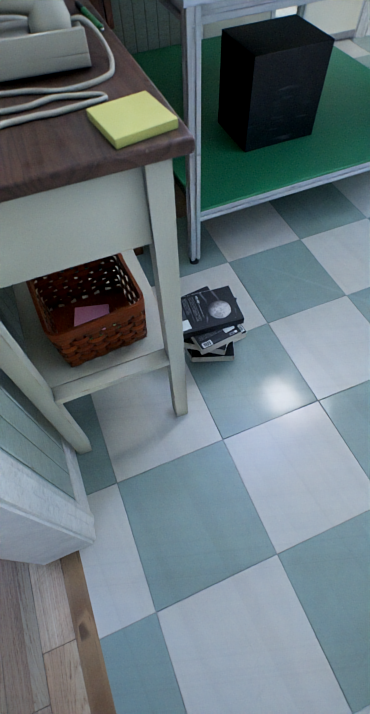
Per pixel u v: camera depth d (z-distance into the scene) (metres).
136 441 1.041
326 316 1.246
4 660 0.799
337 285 1.315
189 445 1.031
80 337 0.718
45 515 0.615
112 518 0.939
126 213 0.481
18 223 0.437
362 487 0.962
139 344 0.824
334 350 1.177
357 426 1.047
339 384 1.115
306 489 0.963
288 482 0.974
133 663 0.791
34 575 0.879
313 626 0.816
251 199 1.242
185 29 0.801
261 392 1.108
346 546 0.894
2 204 0.412
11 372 0.633
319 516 0.930
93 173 0.396
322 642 0.801
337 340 1.196
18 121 0.424
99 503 0.959
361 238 1.433
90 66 0.487
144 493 0.969
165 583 0.864
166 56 1.773
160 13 1.903
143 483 0.982
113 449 1.031
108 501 0.960
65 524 0.707
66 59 0.472
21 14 0.445
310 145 1.360
